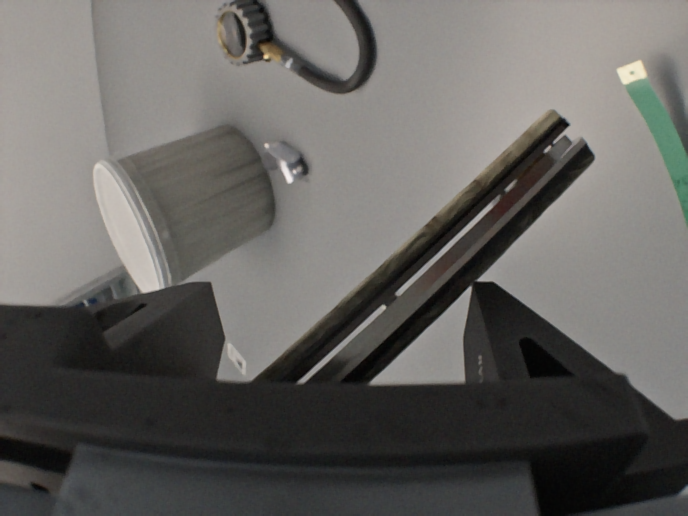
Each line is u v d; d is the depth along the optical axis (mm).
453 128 369
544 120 97
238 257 785
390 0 352
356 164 474
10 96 834
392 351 91
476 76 332
